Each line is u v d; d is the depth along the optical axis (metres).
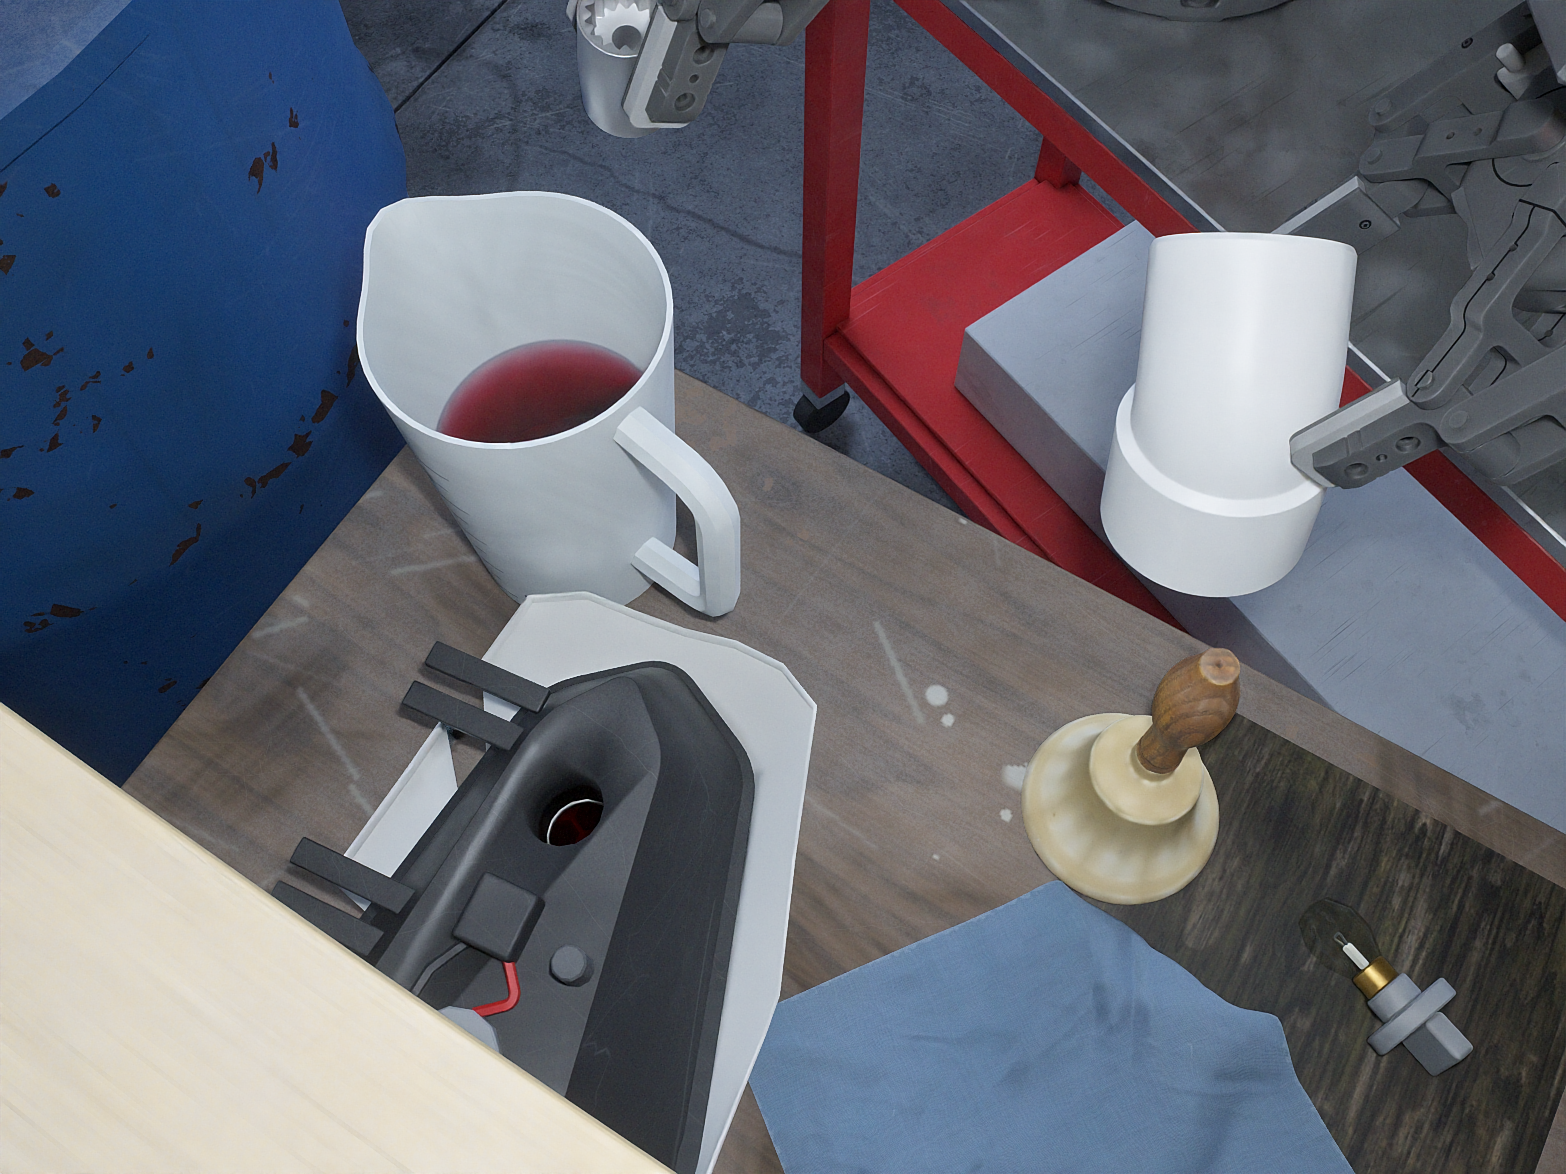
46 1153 0.173
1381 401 0.357
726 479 0.633
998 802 0.565
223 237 0.660
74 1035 0.179
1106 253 1.366
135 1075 0.177
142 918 0.186
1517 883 0.546
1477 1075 0.513
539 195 0.496
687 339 1.710
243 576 0.827
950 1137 0.503
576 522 0.510
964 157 1.840
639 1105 0.455
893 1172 0.499
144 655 0.821
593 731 0.480
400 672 0.591
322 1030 0.180
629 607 0.604
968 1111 0.506
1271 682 0.587
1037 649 0.595
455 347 0.544
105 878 0.189
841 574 0.611
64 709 0.836
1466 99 0.389
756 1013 0.483
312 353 0.772
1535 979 0.529
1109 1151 0.500
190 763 0.573
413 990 0.439
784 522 0.623
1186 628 1.290
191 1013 0.181
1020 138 1.855
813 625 0.600
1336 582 1.204
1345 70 0.883
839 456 0.638
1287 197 0.835
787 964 0.536
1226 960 0.534
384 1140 0.174
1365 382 0.797
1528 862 0.551
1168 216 0.862
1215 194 0.836
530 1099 0.176
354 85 0.790
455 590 0.608
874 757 0.573
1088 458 1.265
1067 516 1.349
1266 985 0.529
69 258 0.581
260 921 0.186
